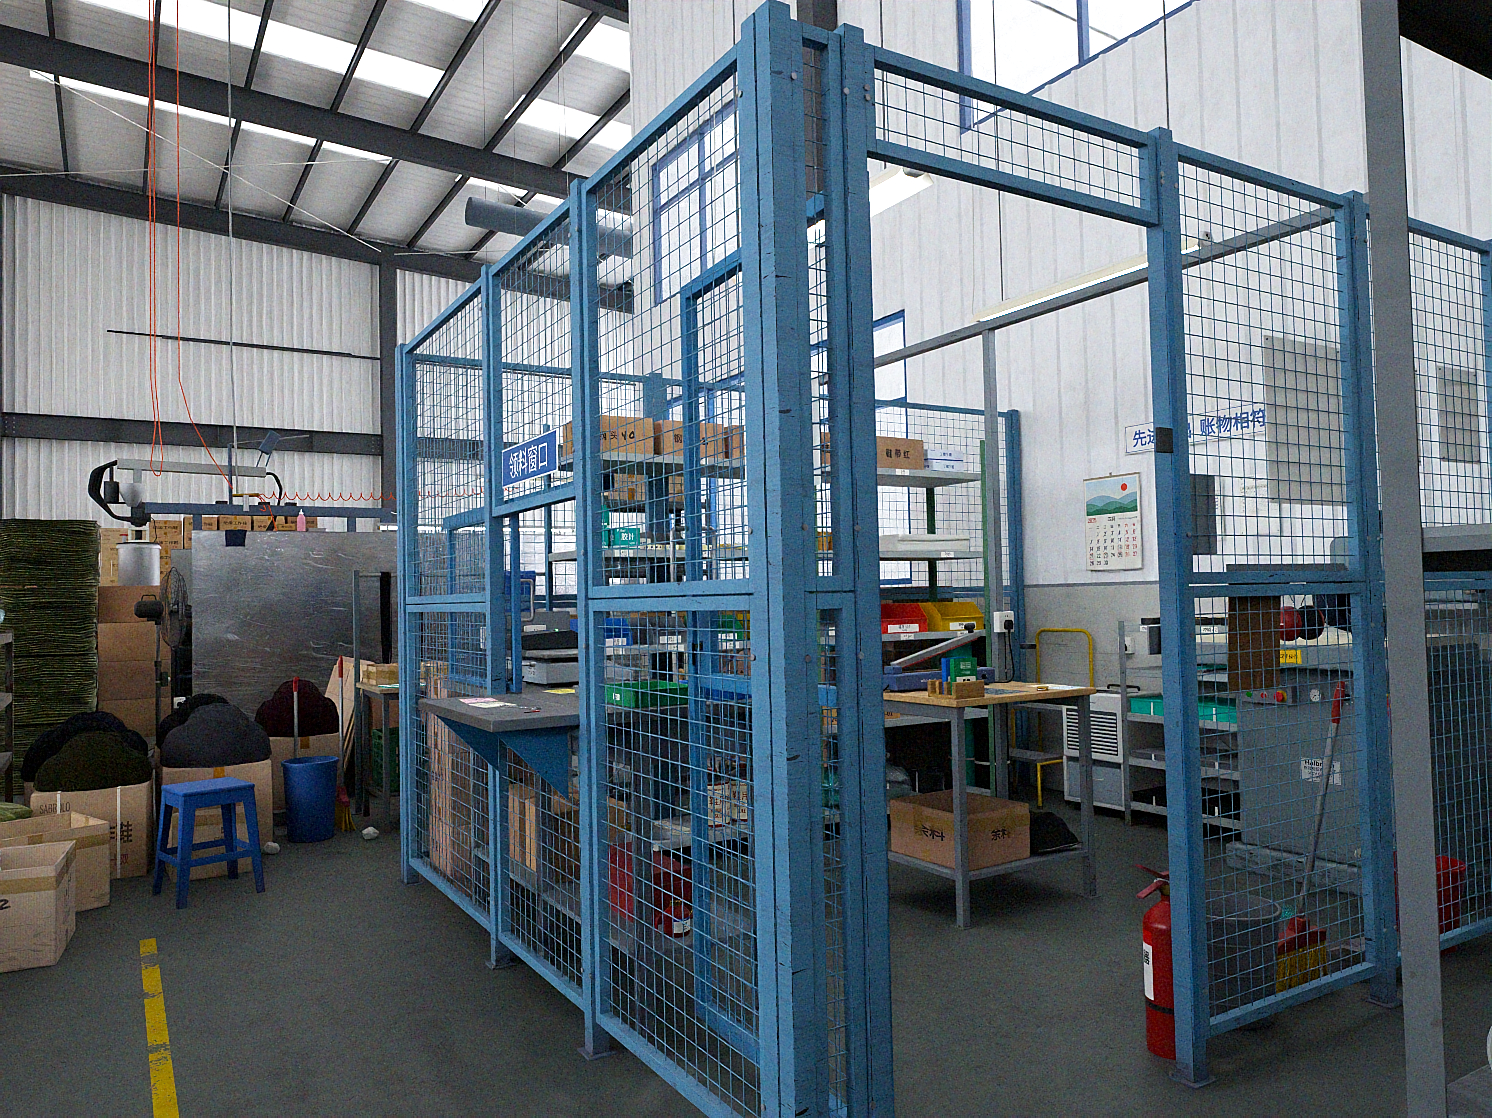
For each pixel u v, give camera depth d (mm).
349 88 17132
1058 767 6197
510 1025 2922
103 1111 2471
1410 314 1010
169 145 19372
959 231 6918
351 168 20171
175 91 16424
